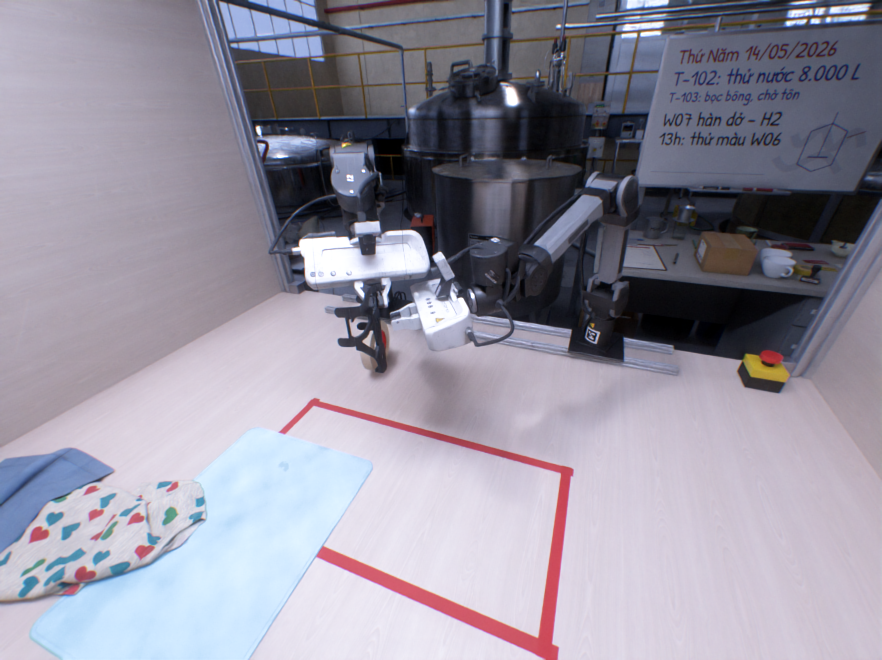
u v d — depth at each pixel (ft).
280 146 18.623
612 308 2.882
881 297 2.330
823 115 4.929
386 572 1.729
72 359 2.707
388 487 2.120
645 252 5.233
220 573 1.733
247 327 3.749
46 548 1.838
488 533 1.879
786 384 2.827
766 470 2.168
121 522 1.848
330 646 1.493
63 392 2.691
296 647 1.493
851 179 5.150
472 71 13.981
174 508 1.984
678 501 2.010
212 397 2.828
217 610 1.604
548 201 5.406
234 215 3.723
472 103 13.159
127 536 1.790
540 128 13.387
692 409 2.615
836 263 4.769
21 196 2.328
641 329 8.186
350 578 1.710
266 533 1.895
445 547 1.823
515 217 5.401
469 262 5.962
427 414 2.624
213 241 3.563
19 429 2.504
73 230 2.589
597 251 5.345
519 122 13.108
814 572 1.693
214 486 2.141
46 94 2.354
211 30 3.134
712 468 2.188
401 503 2.032
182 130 3.137
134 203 2.902
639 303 6.707
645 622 1.542
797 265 4.570
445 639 1.506
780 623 1.530
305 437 2.460
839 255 4.955
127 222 2.880
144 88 2.835
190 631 1.541
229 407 2.727
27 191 2.349
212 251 3.571
